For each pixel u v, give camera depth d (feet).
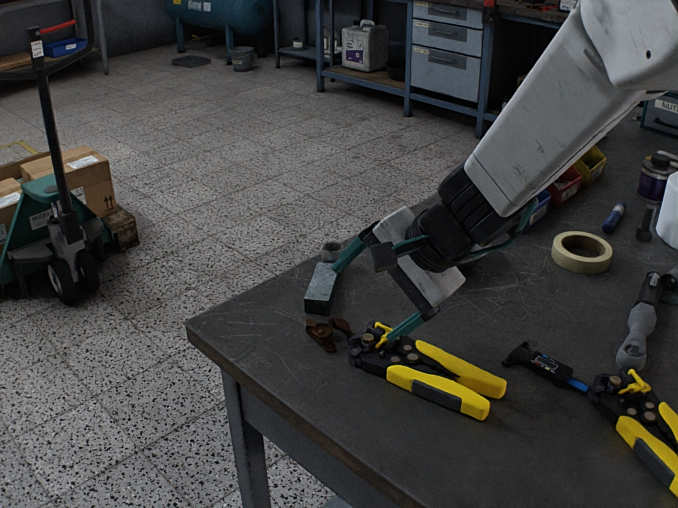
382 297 2.994
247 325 2.811
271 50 19.920
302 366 2.562
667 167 3.806
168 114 14.430
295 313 2.890
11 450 5.444
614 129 5.184
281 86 16.315
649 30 0.898
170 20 21.582
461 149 12.159
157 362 6.676
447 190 1.964
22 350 6.799
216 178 11.034
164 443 5.634
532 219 3.540
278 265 8.439
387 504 2.327
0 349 6.800
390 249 2.000
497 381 2.333
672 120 4.982
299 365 2.568
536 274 3.145
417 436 2.205
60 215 6.823
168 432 5.761
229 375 2.676
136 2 20.343
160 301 7.707
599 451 2.083
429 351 2.517
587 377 2.440
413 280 2.226
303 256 8.638
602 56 1.049
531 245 3.408
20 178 9.834
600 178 4.229
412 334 2.738
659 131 5.119
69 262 7.427
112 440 5.641
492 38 11.660
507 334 2.717
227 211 9.880
